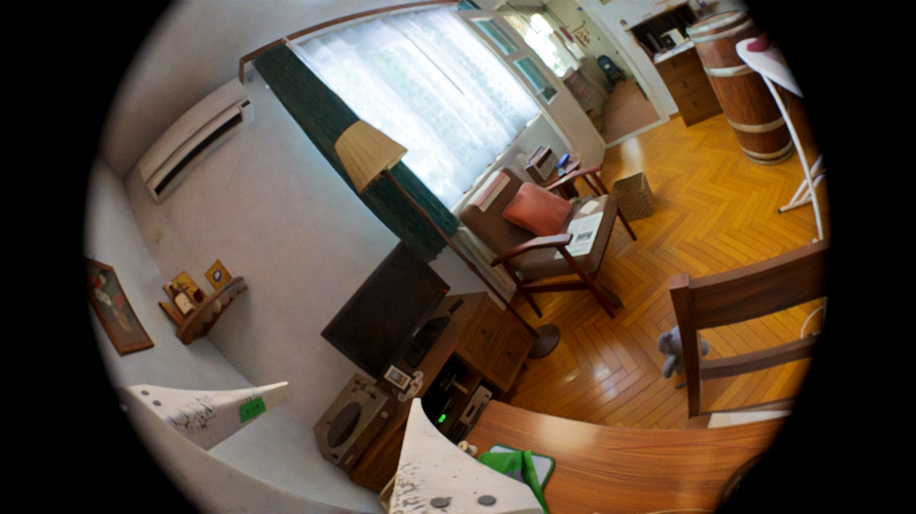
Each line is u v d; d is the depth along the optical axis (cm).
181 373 46.0
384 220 143.5
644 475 19.9
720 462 11.7
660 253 134.6
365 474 82.0
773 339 44.0
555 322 162.5
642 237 156.2
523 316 190.3
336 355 132.5
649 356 97.1
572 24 479.3
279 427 83.3
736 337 63.8
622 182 185.9
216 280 101.7
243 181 120.6
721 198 114.4
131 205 68.7
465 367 128.1
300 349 122.5
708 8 96.6
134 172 69.8
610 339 122.1
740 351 57.9
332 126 127.6
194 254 97.7
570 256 120.3
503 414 47.7
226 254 109.6
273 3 88.1
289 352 118.7
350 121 135.8
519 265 159.4
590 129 287.5
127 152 57.3
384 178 139.6
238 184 118.7
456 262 188.1
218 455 31.0
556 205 159.4
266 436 65.6
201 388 52.1
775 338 43.1
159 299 63.3
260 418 75.7
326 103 129.2
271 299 119.9
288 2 97.8
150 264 71.4
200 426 5.1
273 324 117.6
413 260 141.3
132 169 68.3
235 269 111.4
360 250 153.6
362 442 90.4
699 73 143.4
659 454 21.0
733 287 22.1
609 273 158.2
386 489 72.3
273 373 110.6
